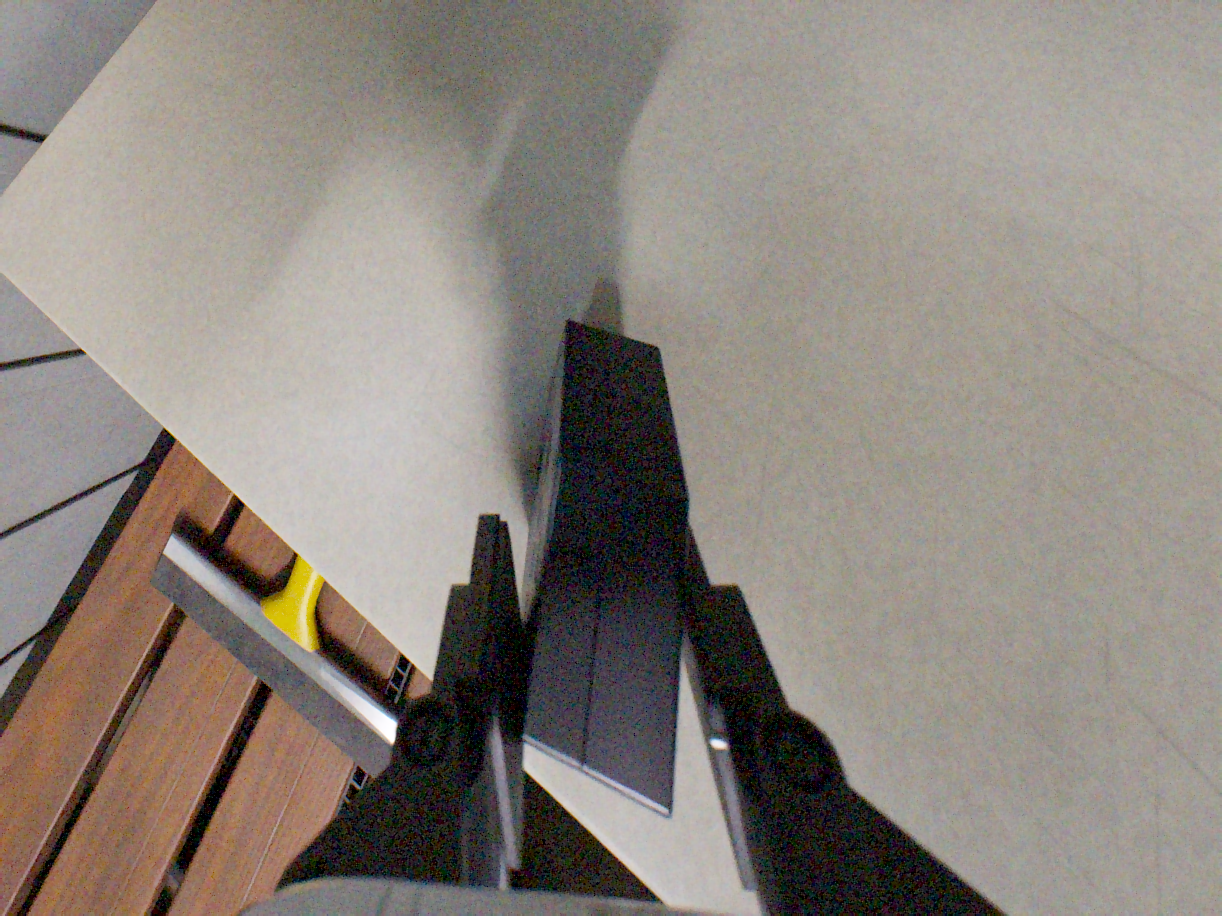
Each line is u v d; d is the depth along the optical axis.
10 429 0.360
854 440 0.161
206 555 0.419
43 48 0.281
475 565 0.112
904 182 0.189
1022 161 0.185
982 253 0.176
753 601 0.150
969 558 0.146
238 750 0.630
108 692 0.399
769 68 0.215
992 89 0.197
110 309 0.220
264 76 0.257
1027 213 0.179
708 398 0.172
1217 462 0.146
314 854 0.074
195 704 0.387
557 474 0.109
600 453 0.111
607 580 0.101
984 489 0.152
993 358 0.164
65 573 0.482
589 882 0.580
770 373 0.172
